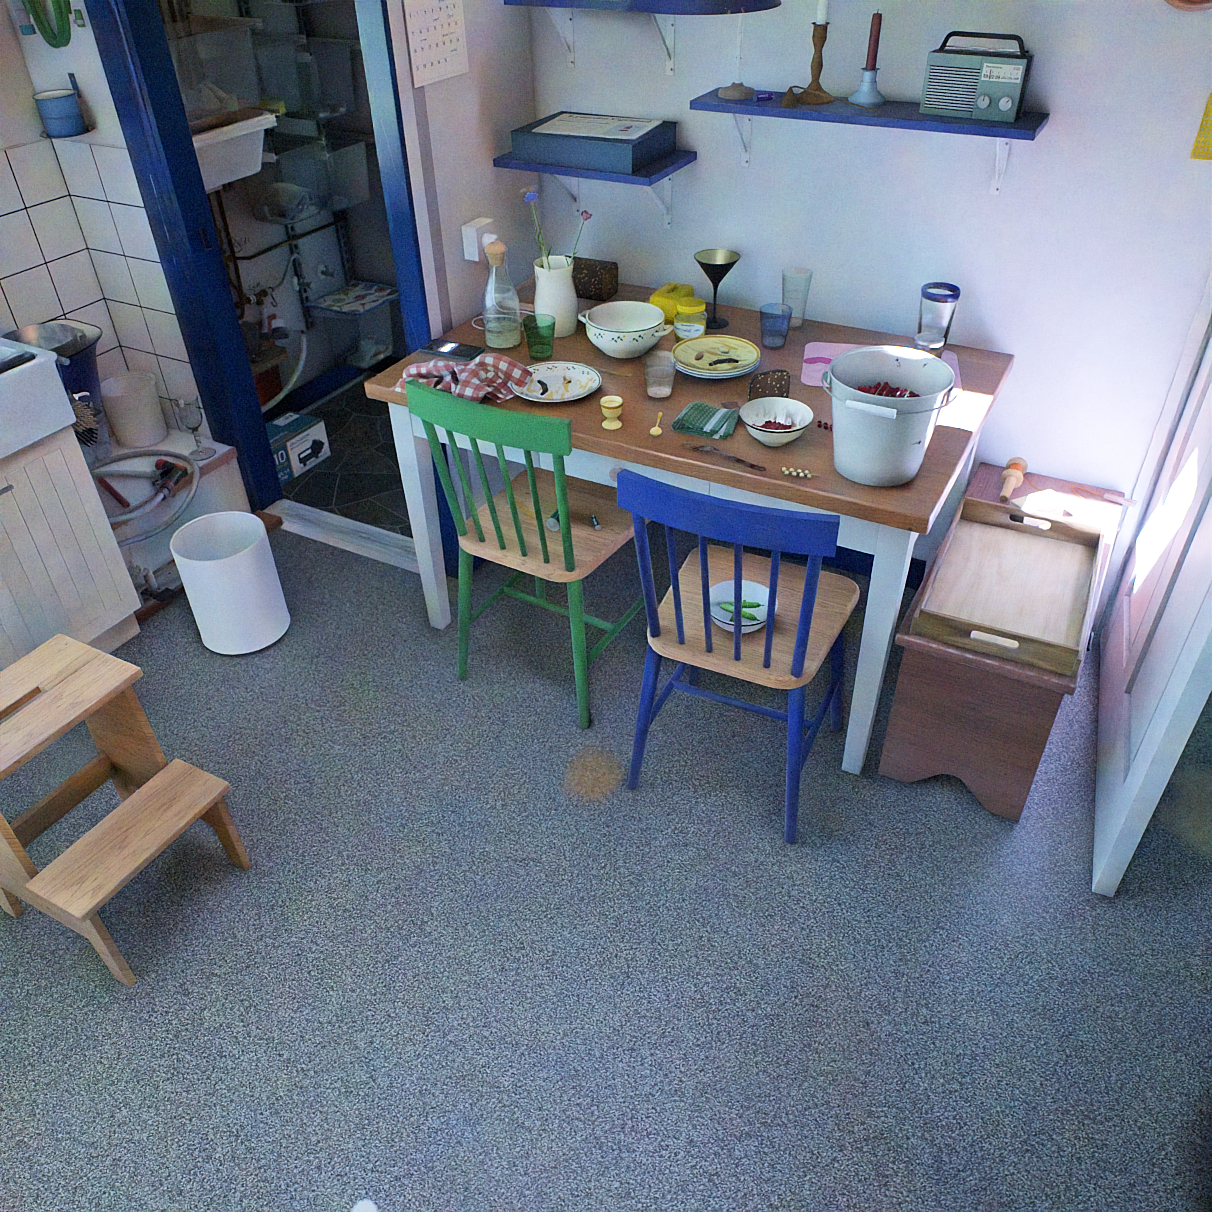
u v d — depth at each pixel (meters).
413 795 2.319
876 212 2.387
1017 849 2.160
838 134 2.332
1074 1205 1.601
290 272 3.649
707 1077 1.779
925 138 2.248
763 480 1.961
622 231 2.735
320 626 2.827
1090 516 2.372
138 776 2.151
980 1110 1.723
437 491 2.820
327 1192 1.640
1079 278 2.255
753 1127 1.708
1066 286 2.277
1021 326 2.372
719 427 2.092
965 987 1.906
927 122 2.076
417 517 2.578
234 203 3.347
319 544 3.158
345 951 1.996
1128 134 2.063
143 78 2.510
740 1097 1.749
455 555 2.936
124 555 2.911
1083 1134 1.688
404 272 2.441
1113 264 2.207
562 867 2.148
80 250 2.970
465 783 2.345
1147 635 2.120
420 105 2.265
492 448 2.315
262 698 2.594
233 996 1.923
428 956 1.983
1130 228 2.154
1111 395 2.361
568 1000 1.902
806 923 2.025
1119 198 2.133
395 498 3.369
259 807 2.300
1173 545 2.068
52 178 2.835
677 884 2.107
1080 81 2.052
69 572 2.505
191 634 2.811
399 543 3.128
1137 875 2.100
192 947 2.011
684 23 2.359
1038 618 2.059
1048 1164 1.651
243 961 1.983
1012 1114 1.716
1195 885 2.078
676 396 2.251
